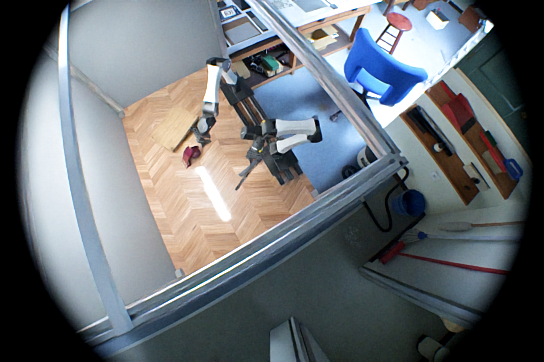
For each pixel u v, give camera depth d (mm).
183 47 1218
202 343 1531
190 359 1478
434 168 1521
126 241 777
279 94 2338
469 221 1231
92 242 336
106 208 759
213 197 1170
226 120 1329
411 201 1897
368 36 1344
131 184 1059
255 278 1727
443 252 1156
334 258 1796
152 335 1524
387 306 1655
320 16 1697
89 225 345
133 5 832
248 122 1328
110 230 717
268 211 1153
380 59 1328
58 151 620
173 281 885
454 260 1012
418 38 2791
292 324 1487
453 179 1205
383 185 2023
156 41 1076
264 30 1571
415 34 2819
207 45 1307
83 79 952
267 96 2325
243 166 1233
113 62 1021
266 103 2295
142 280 737
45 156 548
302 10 1676
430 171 1575
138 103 1365
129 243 790
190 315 1604
